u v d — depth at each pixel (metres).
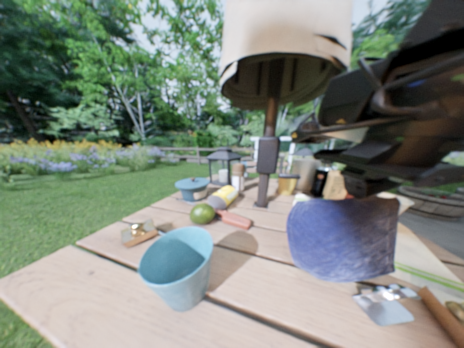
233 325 0.142
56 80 8.279
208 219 0.301
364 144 0.113
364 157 0.103
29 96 7.963
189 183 0.451
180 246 0.190
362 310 0.155
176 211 0.398
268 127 0.323
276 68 0.273
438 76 0.082
